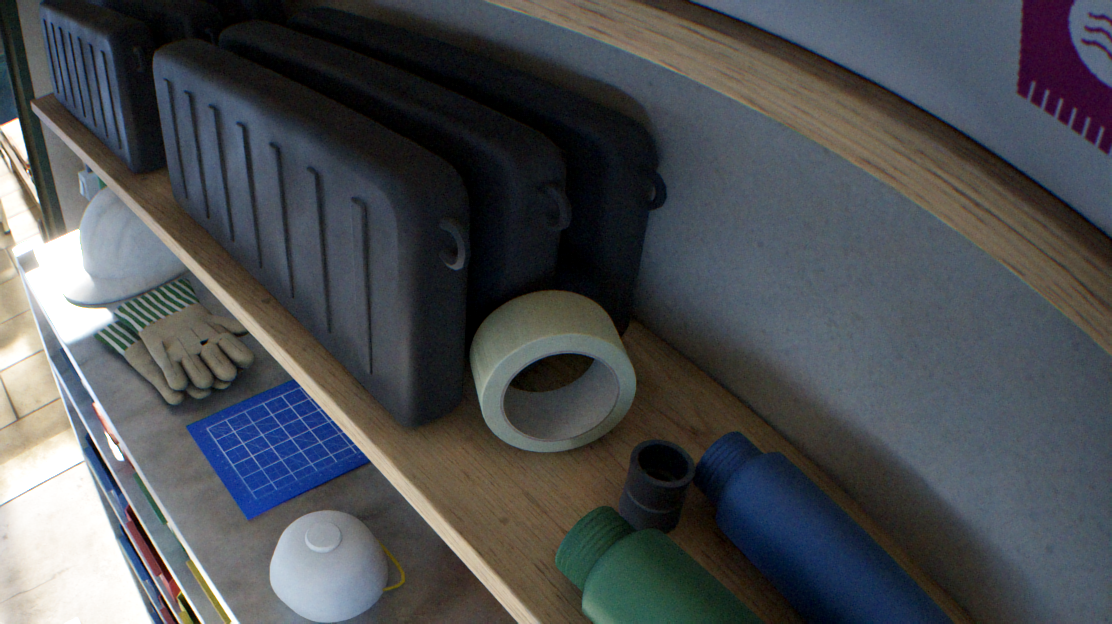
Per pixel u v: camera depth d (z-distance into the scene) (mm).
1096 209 144
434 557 893
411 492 578
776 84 193
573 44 556
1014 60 138
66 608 2637
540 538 547
